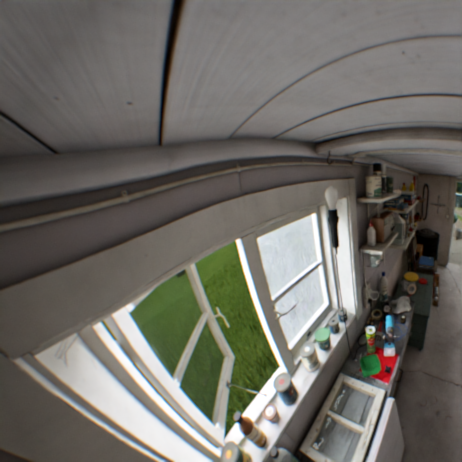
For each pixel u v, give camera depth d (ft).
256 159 1.264
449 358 6.597
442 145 1.609
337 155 2.391
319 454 2.076
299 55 0.387
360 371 3.600
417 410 4.965
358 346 4.201
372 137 1.622
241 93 0.458
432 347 7.173
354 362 3.801
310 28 0.281
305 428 2.439
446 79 0.595
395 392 5.466
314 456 2.035
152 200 0.459
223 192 1.014
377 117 1.209
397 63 0.524
